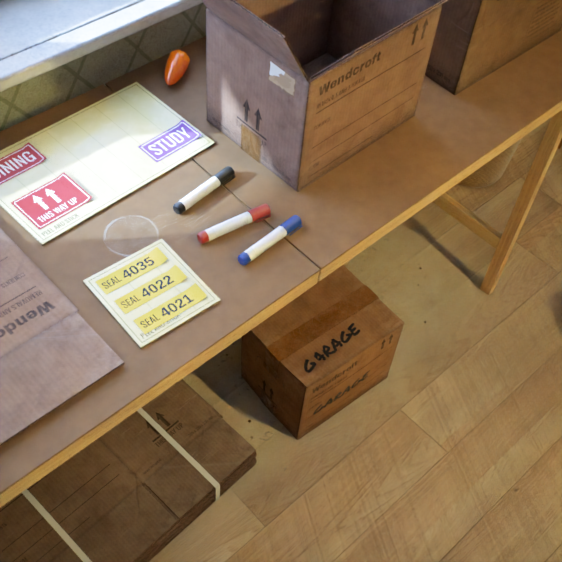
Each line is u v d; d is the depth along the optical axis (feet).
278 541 5.859
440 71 5.127
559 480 6.322
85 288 4.024
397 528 5.984
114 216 4.323
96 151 4.587
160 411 6.159
